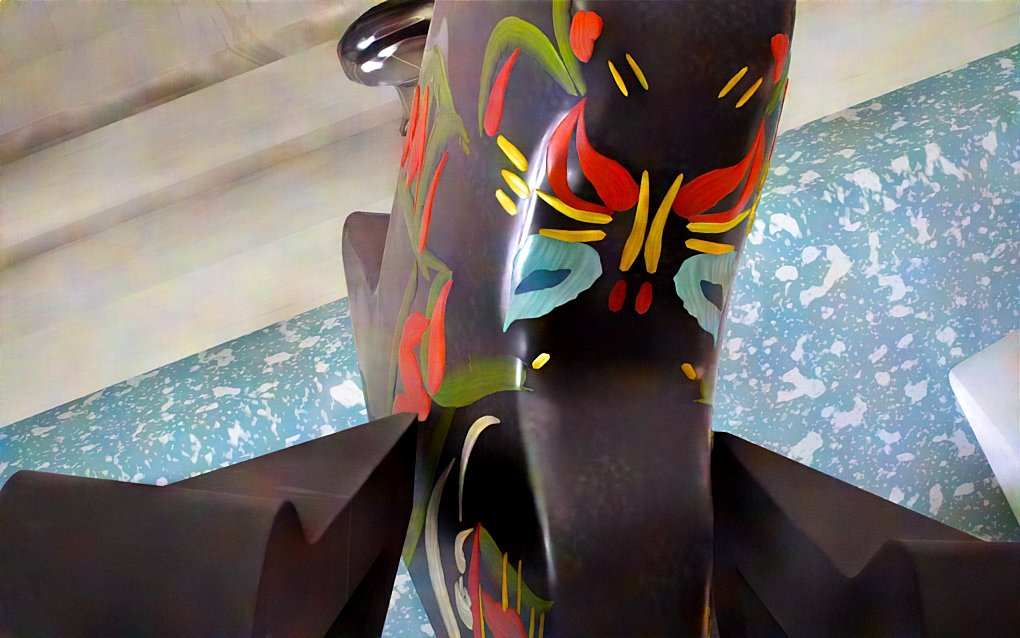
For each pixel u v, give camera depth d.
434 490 0.223
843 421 0.432
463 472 0.216
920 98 0.432
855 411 0.432
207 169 0.562
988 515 0.450
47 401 0.479
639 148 0.200
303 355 0.420
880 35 0.506
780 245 0.413
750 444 0.219
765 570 0.198
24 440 0.425
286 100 0.576
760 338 0.420
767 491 0.199
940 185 0.414
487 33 0.209
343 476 0.194
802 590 0.184
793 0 0.204
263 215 0.540
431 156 0.224
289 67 0.594
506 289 0.210
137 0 0.686
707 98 0.199
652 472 0.208
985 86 0.429
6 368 0.498
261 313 0.483
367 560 0.200
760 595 0.199
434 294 0.221
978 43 0.489
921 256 0.419
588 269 0.206
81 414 0.427
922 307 0.424
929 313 0.425
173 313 0.496
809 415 0.430
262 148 0.562
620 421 0.210
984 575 0.153
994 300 0.427
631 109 0.198
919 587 0.152
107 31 0.678
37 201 0.570
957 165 0.415
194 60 0.619
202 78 0.617
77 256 0.552
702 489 0.208
